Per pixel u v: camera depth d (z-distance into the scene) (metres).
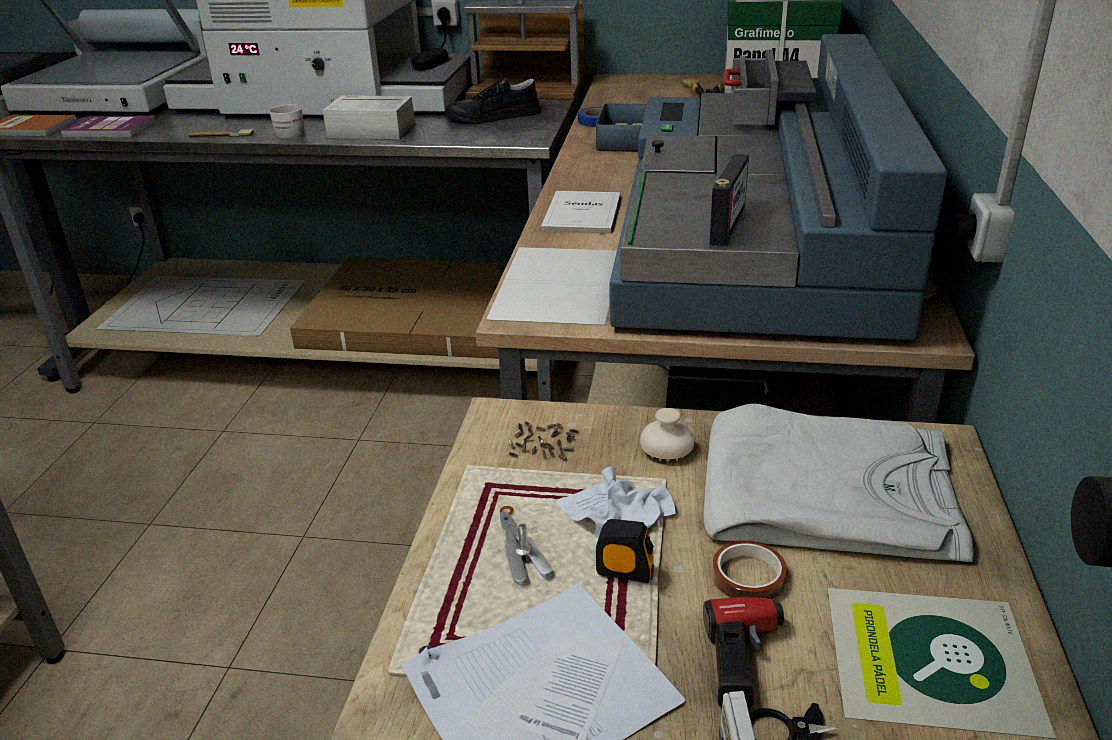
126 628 2.248
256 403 3.094
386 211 3.503
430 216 3.487
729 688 1.021
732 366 1.601
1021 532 1.269
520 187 3.374
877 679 1.067
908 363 1.510
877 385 2.318
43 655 2.145
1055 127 1.219
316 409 3.051
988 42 1.533
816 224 1.450
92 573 2.417
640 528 1.184
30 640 2.224
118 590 2.360
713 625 1.105
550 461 1.444
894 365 1.515
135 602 2.322
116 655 2.176
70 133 2.673
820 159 1.652
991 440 1.416
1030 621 1.136
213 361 3.342
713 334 1.568
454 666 1.092
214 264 3.631
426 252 3.567
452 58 2.955
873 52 1.987
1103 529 0.300
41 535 2.552
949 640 1.113
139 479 2.756
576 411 1.561
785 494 1.321
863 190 1.487
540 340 1.591
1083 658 1.053
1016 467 1.302
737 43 2.710
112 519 2.602
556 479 1.398
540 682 1.072
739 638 1.082
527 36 2.921
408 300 3.140
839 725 1.017
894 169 1.370
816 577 1.212
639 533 1.176
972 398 1.524
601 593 1.193
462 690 1.070
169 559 2.454
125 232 3.722
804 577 1.212
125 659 2.165
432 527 1.320
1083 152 1.125
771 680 1.072
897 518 1.266
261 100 2.756
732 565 1.235
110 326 3.205
